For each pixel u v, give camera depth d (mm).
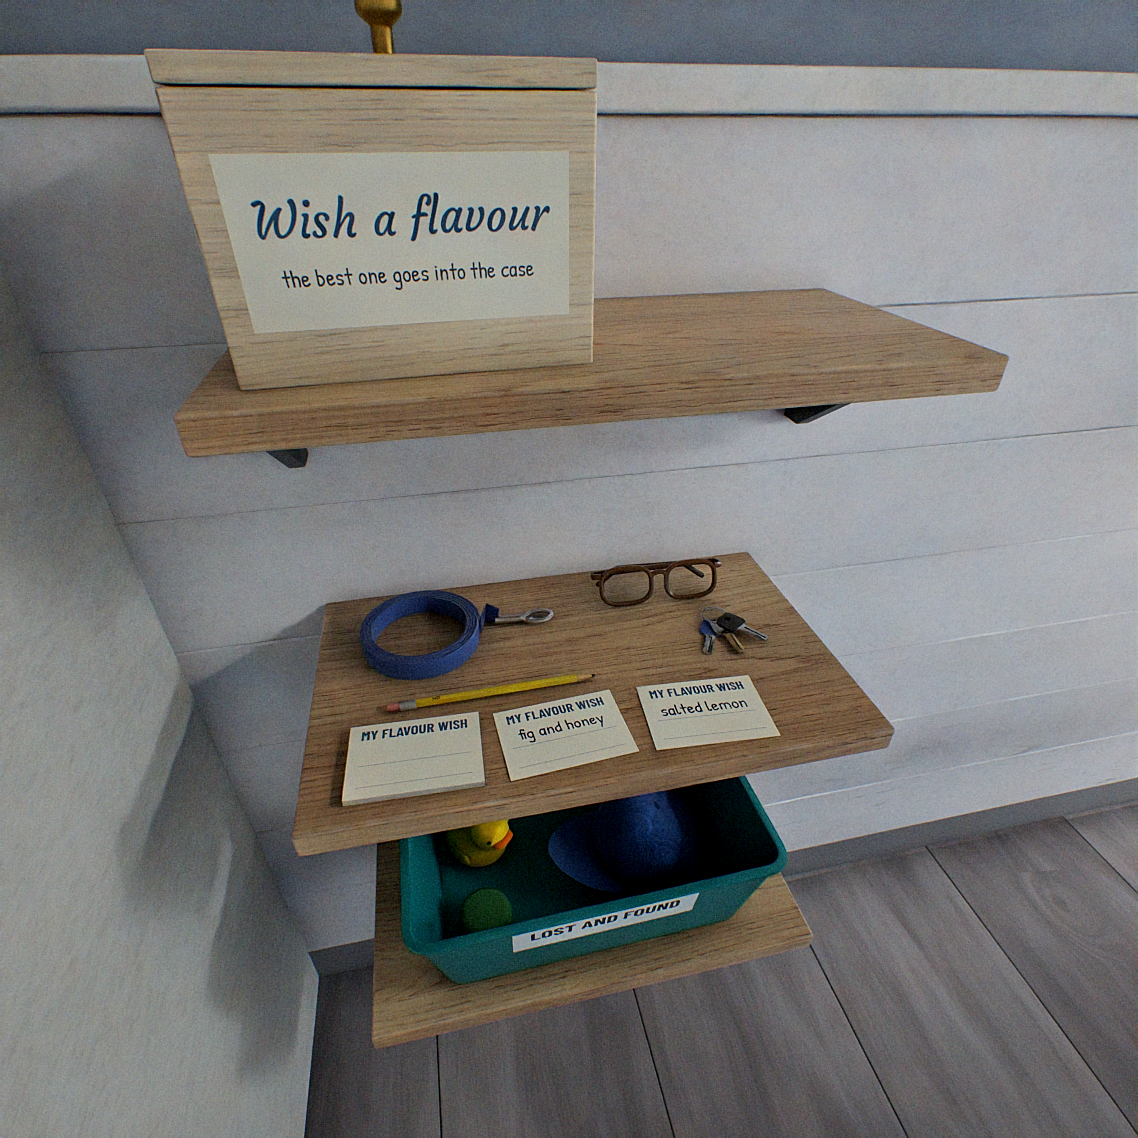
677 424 639
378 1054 952
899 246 589
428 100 309
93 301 483
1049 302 652
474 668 584
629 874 705
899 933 1093
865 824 1136
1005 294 637
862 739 520
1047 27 522
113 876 479
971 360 409
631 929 657
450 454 607
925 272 607
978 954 1065
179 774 606
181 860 589
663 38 474
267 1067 733
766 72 487
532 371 386
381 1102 904
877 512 754
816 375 392
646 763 496
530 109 321
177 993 552
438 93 309
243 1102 657
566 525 676
